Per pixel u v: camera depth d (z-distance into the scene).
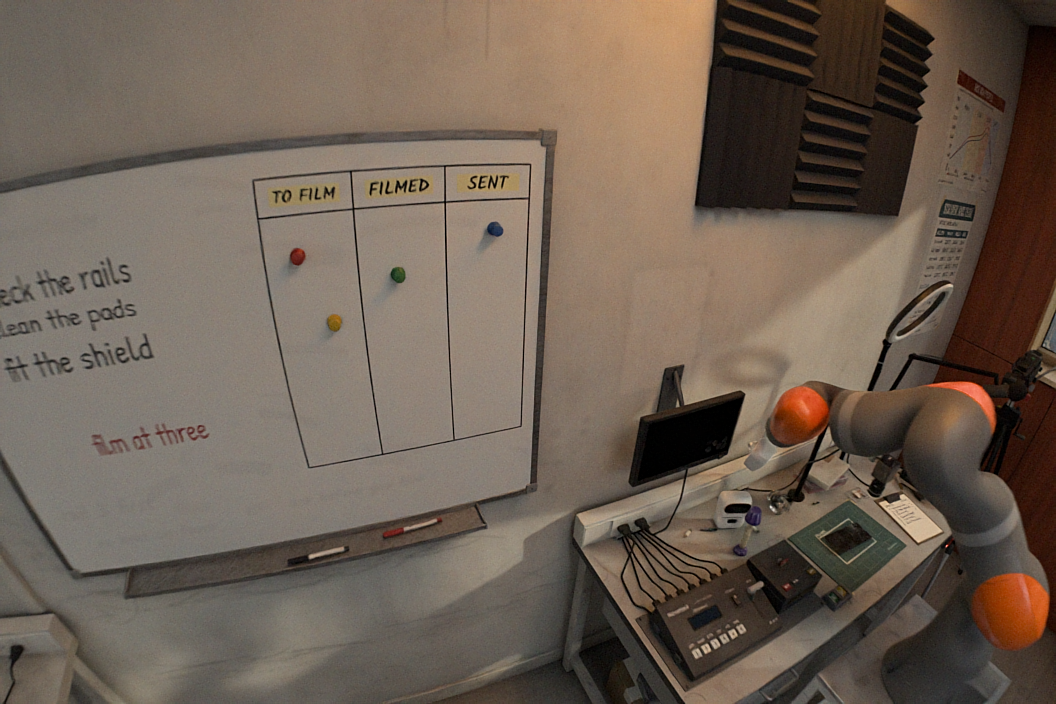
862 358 1.633
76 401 0.636
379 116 0.689
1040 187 1.479
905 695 0.795
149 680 0.962
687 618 0.997
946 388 0.707
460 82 0.714
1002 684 0.783
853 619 1.018
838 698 0.852
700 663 0.920
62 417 0.633
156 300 0.642
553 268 0.935
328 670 1.206
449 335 0.887
